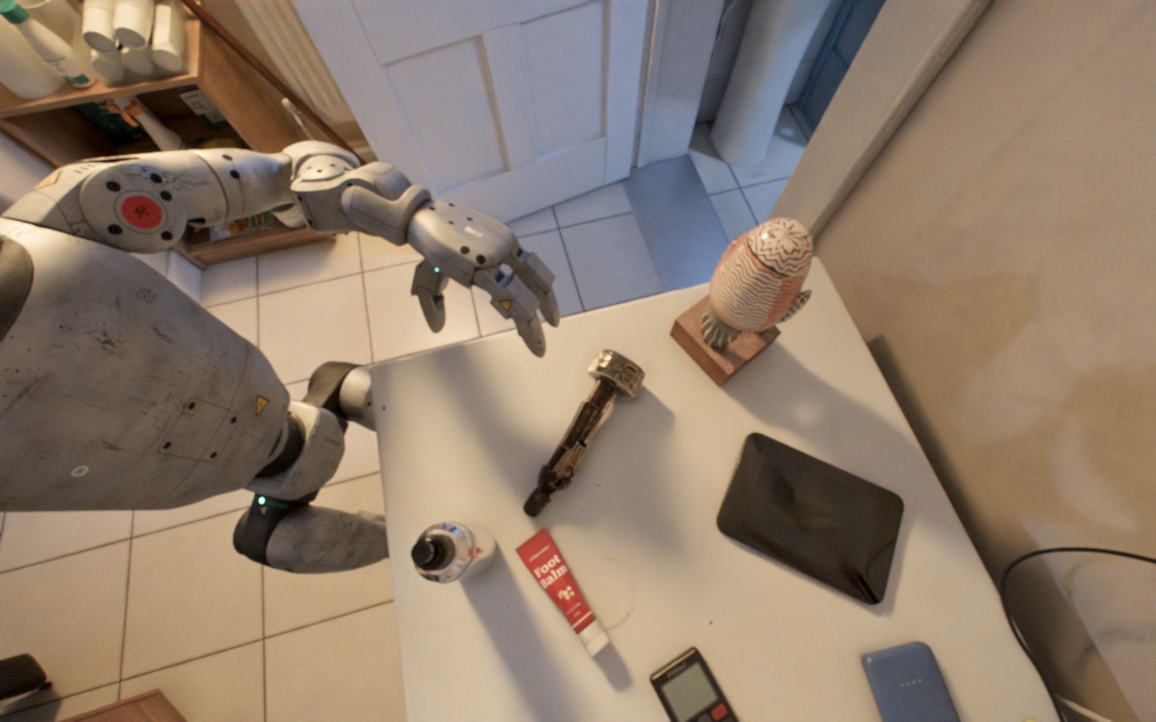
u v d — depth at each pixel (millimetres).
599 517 507
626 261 1651
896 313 645
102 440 362
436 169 1383
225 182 436
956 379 577
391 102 1141
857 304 717
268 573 1281
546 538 493
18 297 319
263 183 468
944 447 621
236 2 1133
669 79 1492
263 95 1393
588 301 1592
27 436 324
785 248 388
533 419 547
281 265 1641
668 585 483
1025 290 471
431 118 1237
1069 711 540
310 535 672
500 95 1253
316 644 1220
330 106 1423
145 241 387
